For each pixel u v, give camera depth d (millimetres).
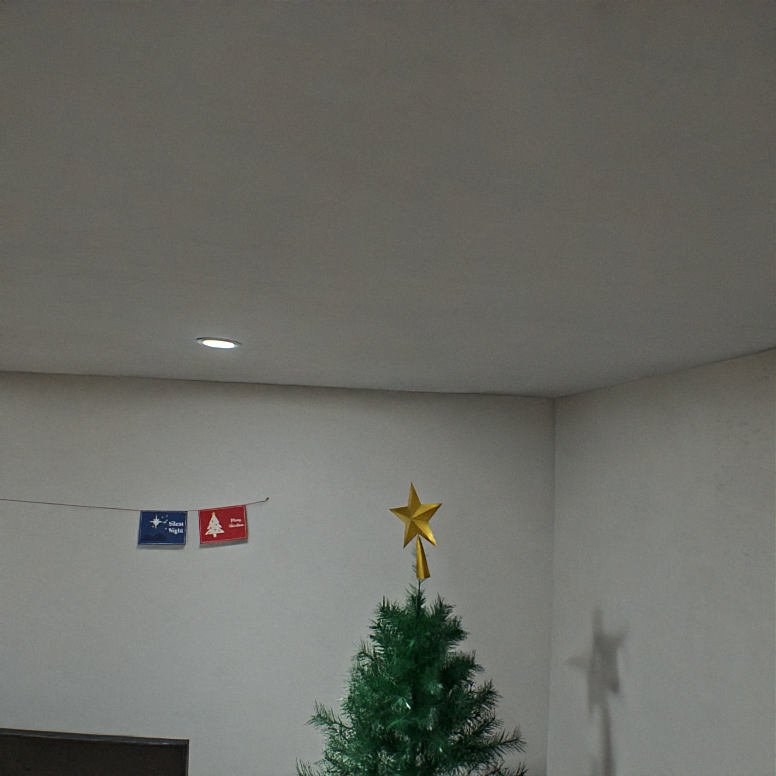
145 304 579
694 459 839
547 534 1459
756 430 699
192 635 1341
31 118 224
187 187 294
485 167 262
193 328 708
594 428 1238
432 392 1487
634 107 205
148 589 1348
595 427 1233
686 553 842
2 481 1351
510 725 1377
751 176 250
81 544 1348
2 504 1343
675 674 840
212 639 1345
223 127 233
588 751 1131
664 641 882
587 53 177
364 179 280
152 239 377
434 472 1456
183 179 284
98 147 250
